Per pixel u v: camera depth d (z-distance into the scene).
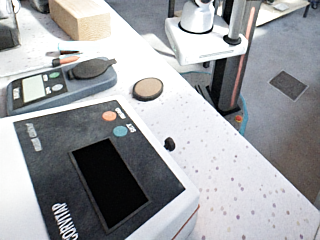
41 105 0.396
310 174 1.263
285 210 0.340
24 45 0.564
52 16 0.678
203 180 0.357
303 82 2.035
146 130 0.321
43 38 0.603
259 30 2.864
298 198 0.359
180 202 0.243
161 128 0.426
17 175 0.205
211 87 1.323
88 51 0.570
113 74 0.492
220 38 0.940
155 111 0.458
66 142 0.253
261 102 1.704
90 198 0.210
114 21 0.754
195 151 0.398
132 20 2.480
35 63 0.516
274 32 2.894
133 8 2.757
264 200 0.347
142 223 0.209
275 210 0.338
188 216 0.260
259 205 0.340
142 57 0.609
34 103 0.393
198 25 0.925
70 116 0.289
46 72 0.461
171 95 0.505
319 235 0.320
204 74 1.503
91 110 0.313
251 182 0.368
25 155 0.223
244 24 1.007
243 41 0.959
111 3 2.769
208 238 0.294
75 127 0.276
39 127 0.257
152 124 0.430
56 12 0.649
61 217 0.189
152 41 2.178
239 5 0.858
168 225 0.222
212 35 0.950
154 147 0.299
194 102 0.499
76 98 0.438
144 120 0.435
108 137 0.281
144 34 2.265
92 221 0.195
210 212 0.320
